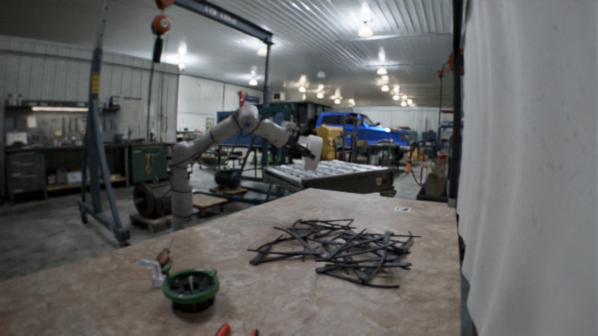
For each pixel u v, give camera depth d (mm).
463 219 830
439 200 2058
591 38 107
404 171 8357
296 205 1230
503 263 259
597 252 97
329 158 8099
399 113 15086
